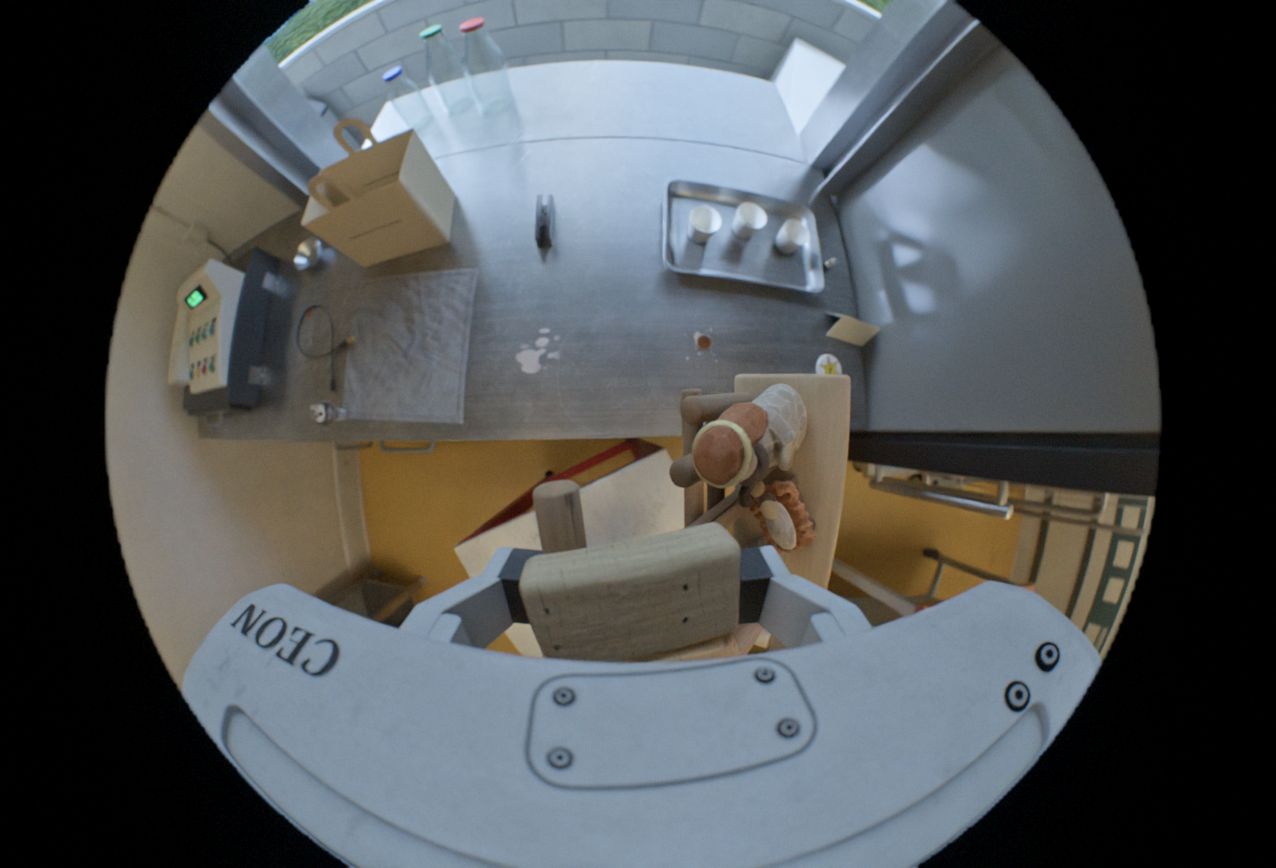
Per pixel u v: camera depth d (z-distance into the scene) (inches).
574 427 20.28
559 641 2.71
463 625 2.44
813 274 21.20
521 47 38.43
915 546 62.56
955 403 13.94
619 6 30.40
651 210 20.88
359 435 19.21
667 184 19.80
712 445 4.01
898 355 18.67
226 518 21.42
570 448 57.68
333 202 14.22
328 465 46.30
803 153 21.99
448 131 19.92
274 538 30.49
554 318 20.31
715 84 21.66
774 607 3.06
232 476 23.78
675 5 29.86
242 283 14.46
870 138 14.25
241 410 16.38
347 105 36.26
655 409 20.62
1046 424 7.61
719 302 21.04
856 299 22.54
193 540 14.18
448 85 19.92
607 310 20.54
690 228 19.61
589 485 21.22
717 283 21.06
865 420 21.66
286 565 31.78
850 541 61.08
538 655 20.65
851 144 17.80
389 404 19.40
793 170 21.82
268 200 14.88
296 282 18.76
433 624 2.30
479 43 34.56
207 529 17.33
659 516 21.43
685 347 20.82
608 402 20.44
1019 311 8.65
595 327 20.47
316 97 27.88
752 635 5.57
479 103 20.14
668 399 20.68
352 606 45.79
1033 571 55.97
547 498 3.06
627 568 2.76
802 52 30.97
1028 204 5.86
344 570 46.23
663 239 19.83
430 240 18.88
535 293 20.26
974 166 8.33
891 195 15.97
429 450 24.33
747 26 32.97
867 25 21.87
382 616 39.17
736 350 21.04
